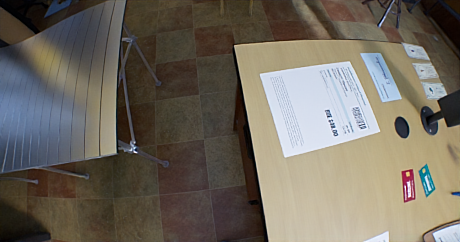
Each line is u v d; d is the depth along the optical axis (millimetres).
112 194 1109
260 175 419
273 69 503
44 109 555
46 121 541
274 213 393
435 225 360
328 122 457
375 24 1594
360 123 456
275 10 1588
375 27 1579
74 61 616
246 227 1060
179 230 1052
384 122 458
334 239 371
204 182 1142
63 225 1020
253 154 434
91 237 1012
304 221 387
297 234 378
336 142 441
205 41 1468
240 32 1498
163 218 1072
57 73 603
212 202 1105
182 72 1378
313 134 447
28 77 606
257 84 488
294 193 406
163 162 1107
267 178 417
